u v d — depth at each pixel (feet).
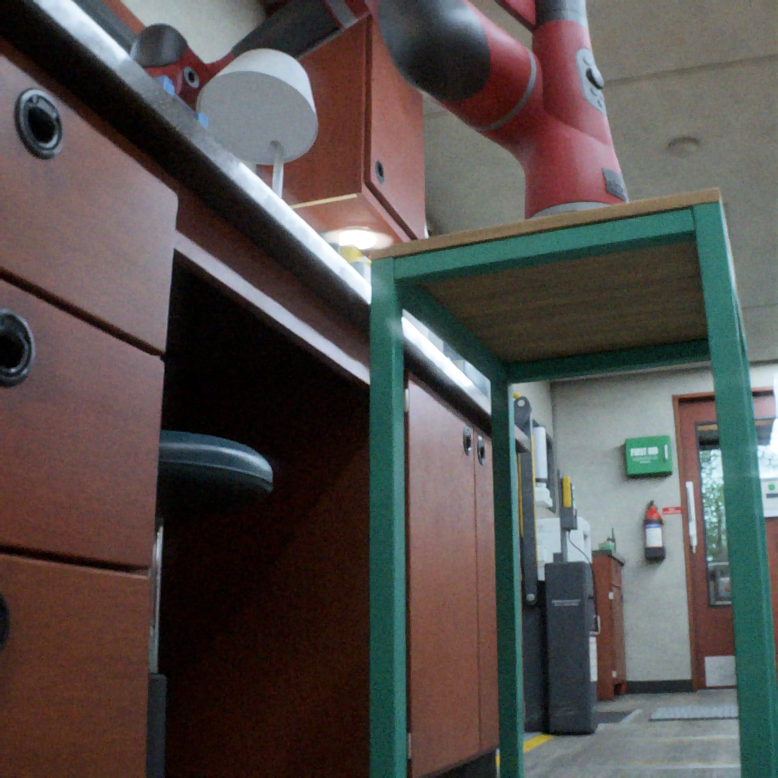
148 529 2.857
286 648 5.222
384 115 8.165
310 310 4.385
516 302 3.689
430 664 5.320
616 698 17.591
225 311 4.691
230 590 5.442
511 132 3.987
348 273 4.409
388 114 8.279
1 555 2.237
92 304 2.700
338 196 7.669
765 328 17.750
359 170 7.666
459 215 13.101
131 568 2.815
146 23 6.530
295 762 5.019
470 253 3.139
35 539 2.359
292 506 5.447
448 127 10.828
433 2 3.582
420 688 5.113
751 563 2.517
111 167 2.846
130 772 2.604
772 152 11.238
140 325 2.930
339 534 5.297
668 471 19.591
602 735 10.629
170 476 3.798
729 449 2.624
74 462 2.550
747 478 2.582
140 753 2.663
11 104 2.409
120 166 2.894
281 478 5.521
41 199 2.510
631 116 10.541
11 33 2.466
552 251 3.018
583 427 20.853
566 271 3.383
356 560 5.219
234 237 3.732
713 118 10.525
